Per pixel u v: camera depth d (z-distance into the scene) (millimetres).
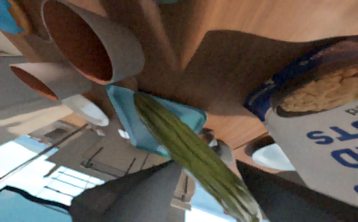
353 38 83
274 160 257
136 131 352
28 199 582
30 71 136
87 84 206
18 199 586
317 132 66
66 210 608
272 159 256
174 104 200
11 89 1000
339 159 55
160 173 55
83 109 326
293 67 105
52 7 73
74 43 104
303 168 72
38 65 148
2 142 1232
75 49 106
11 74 971
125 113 278
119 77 112
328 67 77
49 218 576
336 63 75
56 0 65
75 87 186
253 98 136
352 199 51
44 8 71
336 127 61
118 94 224
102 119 345
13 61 959
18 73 152
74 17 89
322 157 62
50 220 571
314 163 65
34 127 1473
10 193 605
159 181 53
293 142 78
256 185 51
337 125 61
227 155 219
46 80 147
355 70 64
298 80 92
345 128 58
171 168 68
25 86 1081
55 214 592
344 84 65
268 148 226
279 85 110
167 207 57
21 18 139
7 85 970
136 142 439
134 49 116
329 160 59
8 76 959
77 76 186
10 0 127
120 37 96
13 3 129
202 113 191
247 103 152
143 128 320
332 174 57
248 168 56
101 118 342
